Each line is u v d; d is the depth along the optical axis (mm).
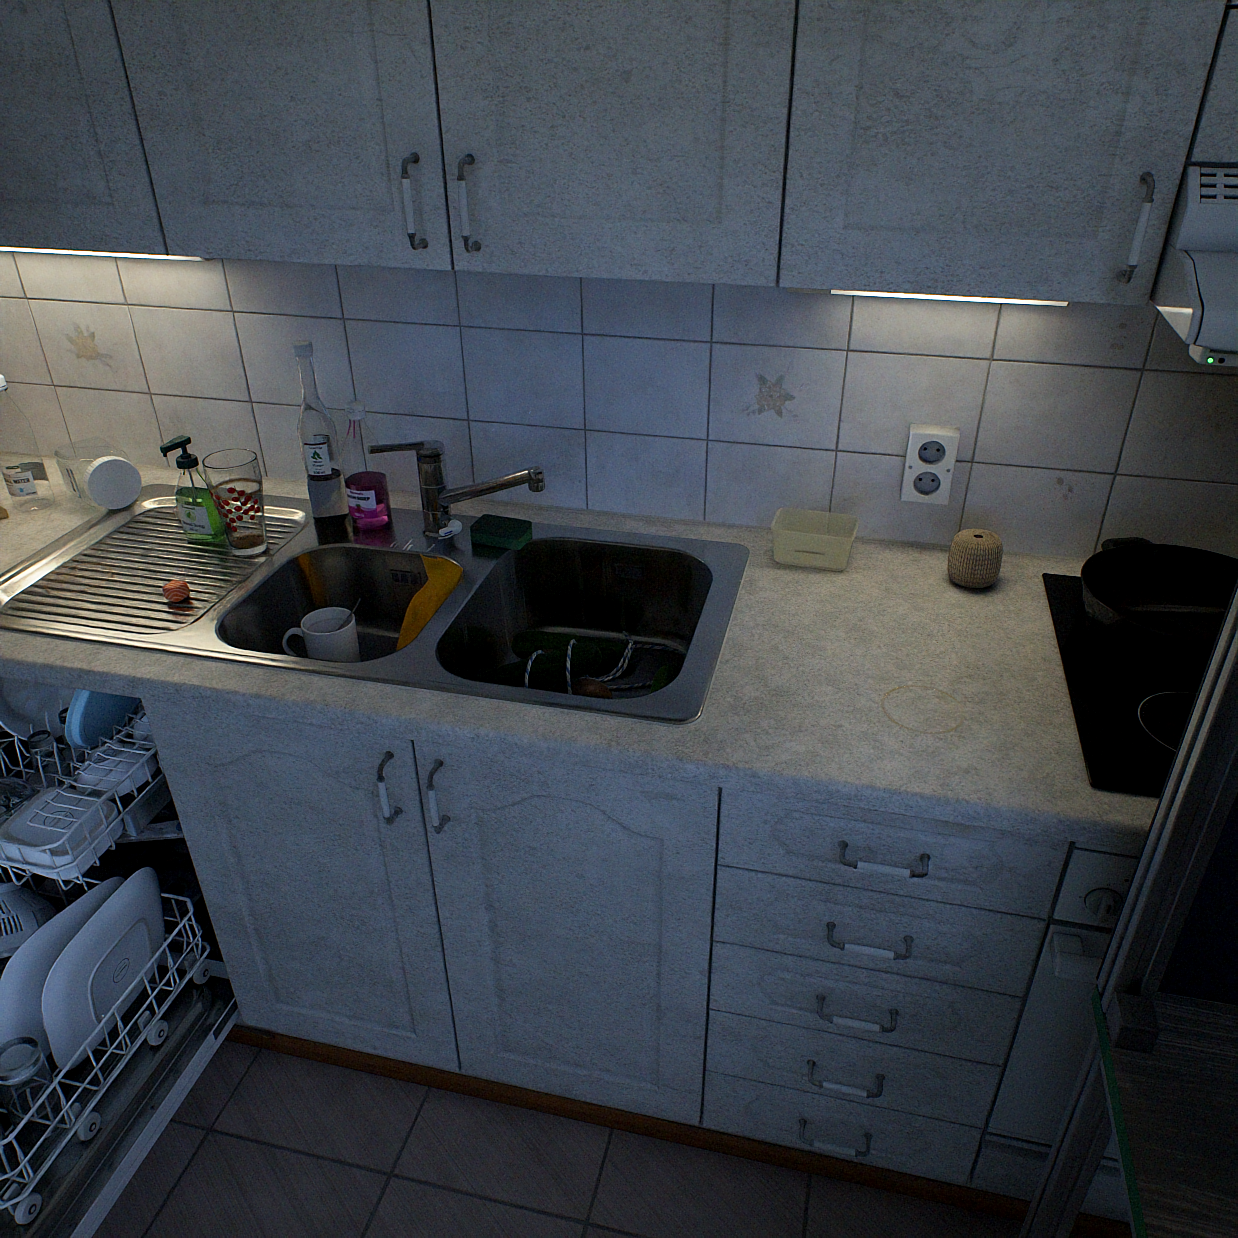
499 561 1596
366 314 1654
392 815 1348
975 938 1238
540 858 1344
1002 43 991
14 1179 1363
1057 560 1585
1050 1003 1258
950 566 1510
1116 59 978
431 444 1587
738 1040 1439
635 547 1631
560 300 1566
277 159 1221
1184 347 1392
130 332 1777
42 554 1608
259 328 1713
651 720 1227
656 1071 1527
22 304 1800
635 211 1157
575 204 1168
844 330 1488
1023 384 1467
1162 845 904
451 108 1143
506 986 1501
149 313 1748
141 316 1755
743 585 1520
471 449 1738
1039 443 1505
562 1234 1579
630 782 1238
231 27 1155
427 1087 1796
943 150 1050
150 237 1313
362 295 1638
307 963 1591
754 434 1602
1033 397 1473
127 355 1803
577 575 1681
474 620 1511
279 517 1749
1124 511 1527
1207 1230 836
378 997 1592
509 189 1178
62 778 1553
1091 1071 1065
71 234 1337
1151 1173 877
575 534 1663
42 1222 1364
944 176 1062
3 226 1355
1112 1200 1425
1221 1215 846
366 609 1683
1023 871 1165
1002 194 1058
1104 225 1050
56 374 1860
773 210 1118
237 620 1475
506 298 1584
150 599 1501
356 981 1584
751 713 1243
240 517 1574
